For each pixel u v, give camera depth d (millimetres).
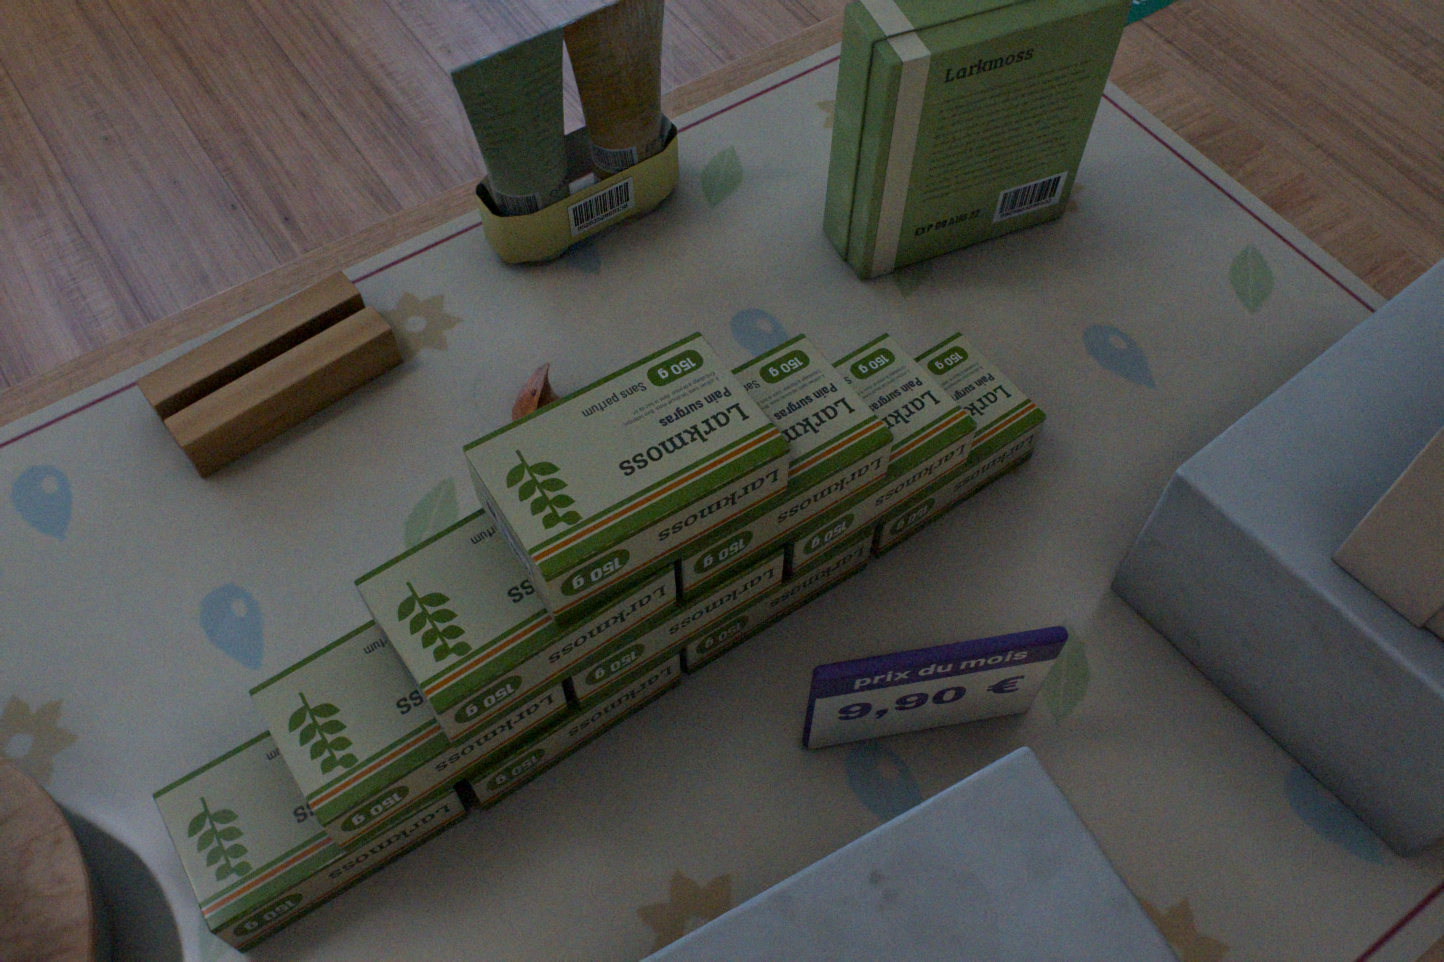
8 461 602
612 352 641
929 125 590
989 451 568
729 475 431
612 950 483
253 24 1980
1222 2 2035
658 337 647
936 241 666
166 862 499
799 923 335
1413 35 1995
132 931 485
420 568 451
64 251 1716
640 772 521
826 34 780
